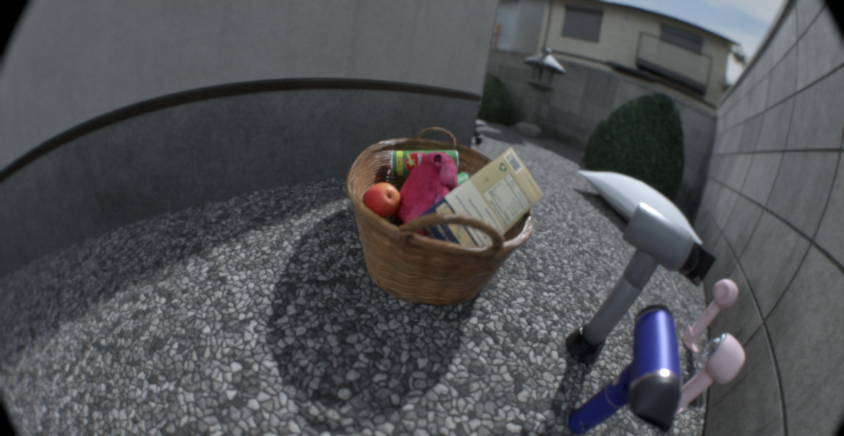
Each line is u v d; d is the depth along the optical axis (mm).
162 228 477
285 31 530
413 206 498
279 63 573
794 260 144
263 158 686
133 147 383
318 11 549
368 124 859
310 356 338
